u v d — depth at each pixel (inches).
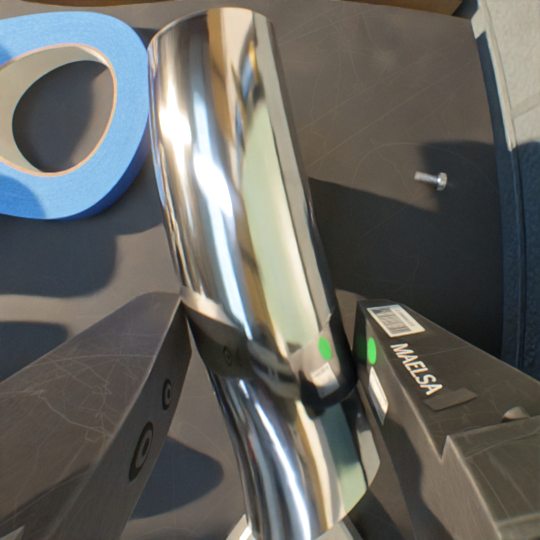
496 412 2.40
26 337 5.93
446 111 9.08
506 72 9.52
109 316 3.27
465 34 9.78
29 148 6.61
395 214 8.26
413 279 8.05
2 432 2.06
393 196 8.34
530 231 8.55
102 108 7.22
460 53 9.58
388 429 3.01
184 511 5.94
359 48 8.91
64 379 2.37
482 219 8.72
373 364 3.74
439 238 8.38
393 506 6.76
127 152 6.55
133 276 6.71
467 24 9.89
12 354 5.85
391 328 3.95
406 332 3.86
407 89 8.96
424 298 8.02
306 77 8.45
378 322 4.08
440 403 2.56
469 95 9.35
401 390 2.84
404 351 3.47
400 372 3.09
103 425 2.03
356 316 4.65
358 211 8.10
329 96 8.48
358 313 4.56
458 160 8.88
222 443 6.30
